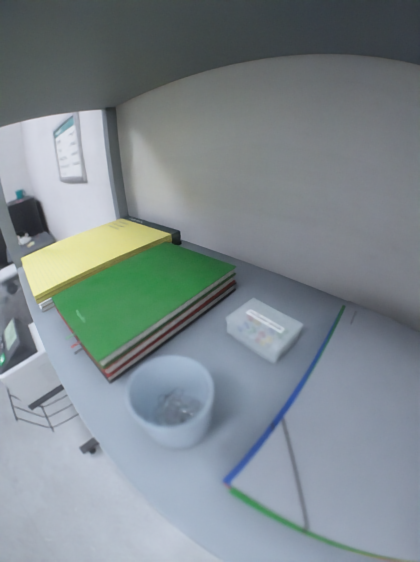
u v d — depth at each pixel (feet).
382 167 0.658
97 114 1.721
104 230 1.587
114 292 0.862
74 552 1.410
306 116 0.756
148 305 0.792
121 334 0.670
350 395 0.486
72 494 2.485
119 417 0.553
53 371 2.078
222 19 0.369
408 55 0.280
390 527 0.166
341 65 0.529
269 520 0.311
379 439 0.364
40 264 1.168
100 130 1.802
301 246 1.080
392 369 0.526
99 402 0.588
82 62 0.524
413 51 0.242
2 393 4.049
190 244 1.536
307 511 0.266
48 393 2.086
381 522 0.187
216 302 0.993
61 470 2.859
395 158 0.603
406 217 0.673
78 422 3.875
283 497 0.302
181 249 1.175
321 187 0.877
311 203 0.945
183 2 0.272
